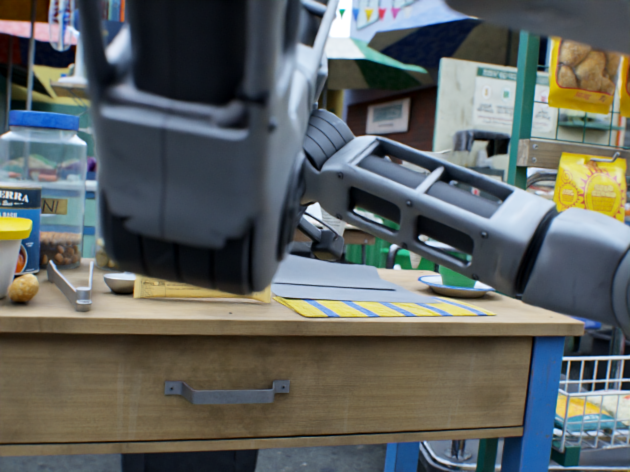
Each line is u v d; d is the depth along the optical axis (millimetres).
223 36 254
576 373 3539
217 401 720
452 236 523
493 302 967
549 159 1143
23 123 946
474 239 501
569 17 234
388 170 550
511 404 865
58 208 954
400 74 7929
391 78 8117
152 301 794
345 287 999
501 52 6398
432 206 510
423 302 902
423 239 1172
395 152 571
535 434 879
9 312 680
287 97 298
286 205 321
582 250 461
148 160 282
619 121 3941
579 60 1094
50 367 701
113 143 279
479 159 3697
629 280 441
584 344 4258
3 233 698
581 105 1133
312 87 424
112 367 719
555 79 1102
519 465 881
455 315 841
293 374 778
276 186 305
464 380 842
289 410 781
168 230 301
